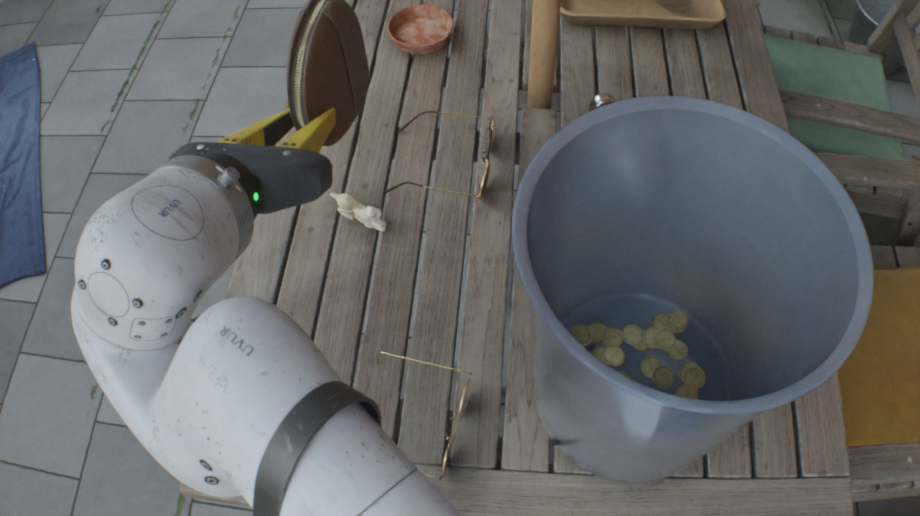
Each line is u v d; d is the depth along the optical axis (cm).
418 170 103.5
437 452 81.4
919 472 84.9
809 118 121.4
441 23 120.3
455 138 106.6
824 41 163.7
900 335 116.2
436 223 98.5
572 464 80.1
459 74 114.0
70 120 215.2
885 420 108.0
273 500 32.8
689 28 118.7
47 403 162.5
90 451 156.0
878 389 110.4
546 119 108.3
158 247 36.5
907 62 146.2
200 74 223.1
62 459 154.7
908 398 109.3
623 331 86.1
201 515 148.3
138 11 244.3
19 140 210.9
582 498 77.8
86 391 164.4
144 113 214.8
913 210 135.5
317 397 34.3
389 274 94.3
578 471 79.6
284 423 33.3
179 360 35.4
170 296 37.1
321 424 33.1
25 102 220.7
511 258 175.3
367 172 103.6
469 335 89.3
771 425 81.4
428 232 97.7
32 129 212.9
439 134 107.3
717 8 118.9
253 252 96.7
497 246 96.2
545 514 77.0
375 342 89.1
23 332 173.5
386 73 114.6
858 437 107.5
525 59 115.6
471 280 93.5
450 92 111.8
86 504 148.9
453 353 88.2
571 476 79.3
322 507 32.3
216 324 35.1
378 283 93.6
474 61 115.6
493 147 105.5
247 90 217.9
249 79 220.6
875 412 108.7
